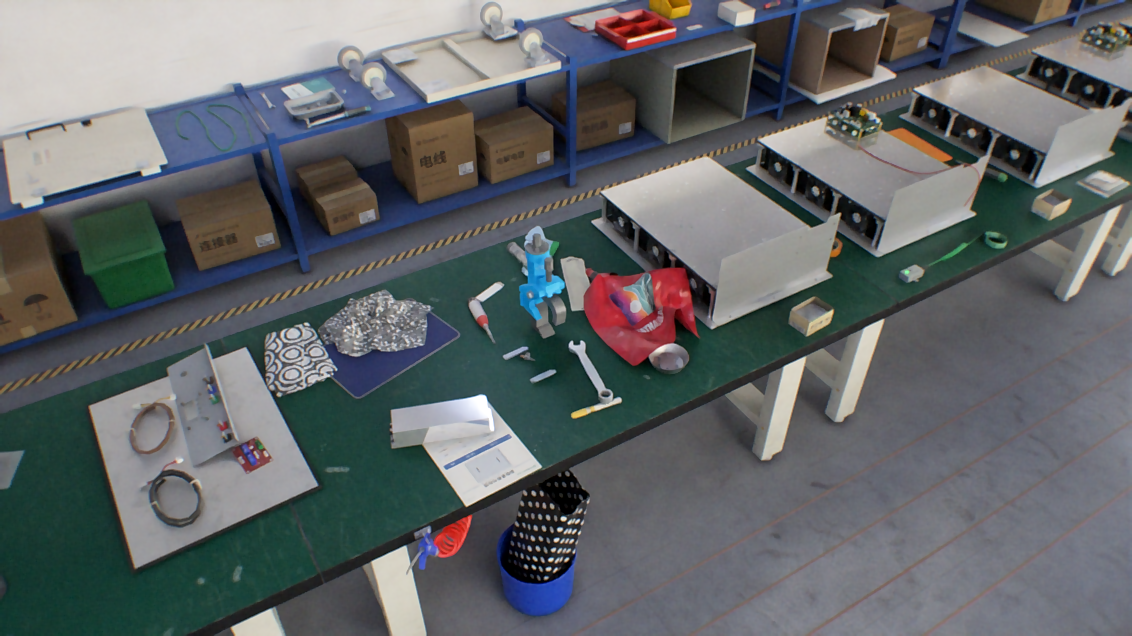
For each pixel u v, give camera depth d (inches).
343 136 169.46
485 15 162.48
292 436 81.56
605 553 108.01
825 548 108.22
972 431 123.31
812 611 101.41
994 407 126.97
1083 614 100.51
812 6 182.63
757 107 193.67
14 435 82.38
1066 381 131.08
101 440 81.31
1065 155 116.48
